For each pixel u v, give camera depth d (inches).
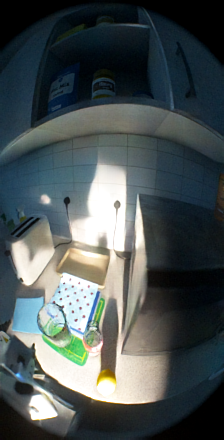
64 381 5.76
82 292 16.29
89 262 22.20
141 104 6.86
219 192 9.33
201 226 8.61
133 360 8.38
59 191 24.85
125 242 24.85
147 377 6.18
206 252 5.46
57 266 19.92
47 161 23.00
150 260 5.60
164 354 7.53
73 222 26.65
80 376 6.74
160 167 17.89
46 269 19.86
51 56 5.77
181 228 8.34
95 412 9.84
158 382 5.17
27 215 30.97
